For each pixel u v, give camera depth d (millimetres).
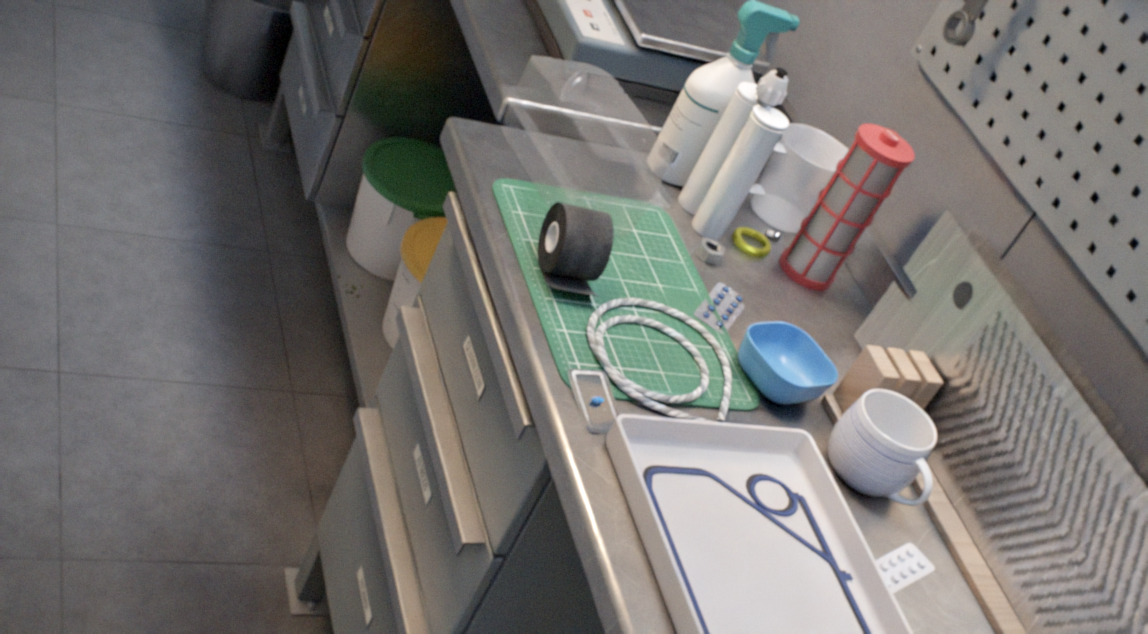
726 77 1714
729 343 1570
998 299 1476
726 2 2079
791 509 1386
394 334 2440
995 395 1462
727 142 1699
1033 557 1387
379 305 2536
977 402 1482
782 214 1804
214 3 3053
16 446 2202
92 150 2831
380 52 2499
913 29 1788
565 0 1926
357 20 2515
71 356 2390
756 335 1553
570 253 1486
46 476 2182
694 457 1390
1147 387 1401
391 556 1709
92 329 2458
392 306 2433
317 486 2392
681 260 1663
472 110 2644
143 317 2531
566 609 1612
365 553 1868
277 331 2645
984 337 1487
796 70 2011
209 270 2699
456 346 1664
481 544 1526
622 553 1252
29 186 2673
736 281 1683
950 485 1499
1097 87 1477
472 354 1616
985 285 1495
